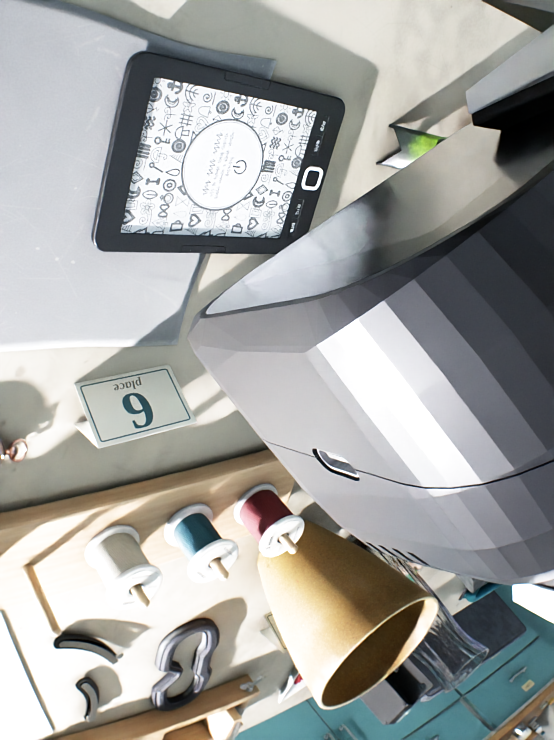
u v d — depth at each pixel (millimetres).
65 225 348
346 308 53
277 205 432
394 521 70
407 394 53
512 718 2093
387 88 460
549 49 76
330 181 465
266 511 516
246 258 447
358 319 52
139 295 401
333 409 62
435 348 50
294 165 427
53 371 386
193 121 362
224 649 674
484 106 88
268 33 379
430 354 50
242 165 399
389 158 480
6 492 400
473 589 927
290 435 79
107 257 374
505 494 52
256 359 72
